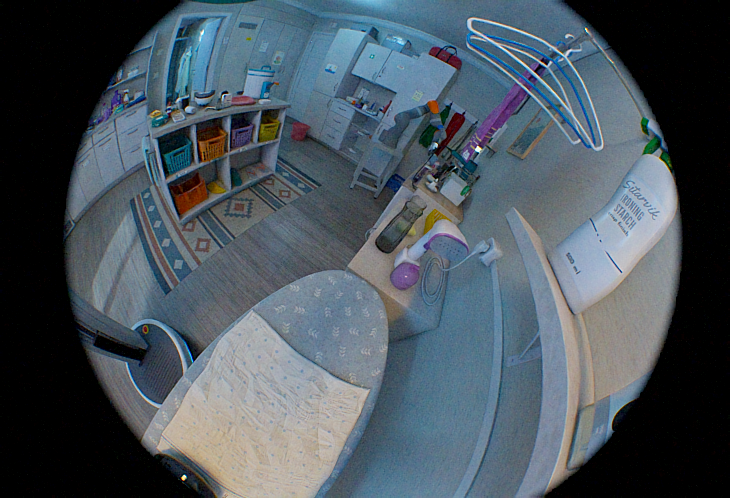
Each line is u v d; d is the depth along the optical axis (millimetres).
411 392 414
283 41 1663
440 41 1447
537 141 563
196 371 177
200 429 96
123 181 641
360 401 290
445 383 345
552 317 75
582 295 85
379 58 1739
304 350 322
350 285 474
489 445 125
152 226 811
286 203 1721
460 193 988
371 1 869
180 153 724
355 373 333
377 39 1741
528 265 126
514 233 171
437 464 150
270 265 1276
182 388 134
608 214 71
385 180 2263
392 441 285
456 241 404
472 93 1842
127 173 676
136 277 555
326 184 2215
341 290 453
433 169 2157
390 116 2154
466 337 412
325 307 405
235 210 1382
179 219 932
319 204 1935
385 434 325
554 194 365
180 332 636
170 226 934
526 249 139
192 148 759
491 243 521
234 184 1409
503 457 83
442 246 424
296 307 373
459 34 1021
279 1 752
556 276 119
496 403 187
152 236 782
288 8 1002
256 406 199
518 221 174
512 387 193
